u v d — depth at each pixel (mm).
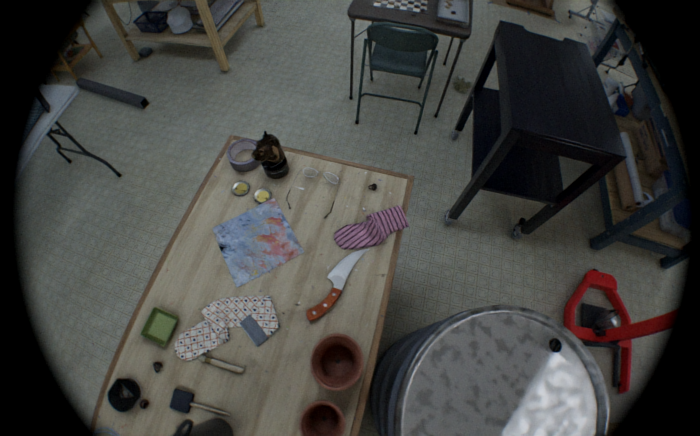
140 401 681
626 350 1471
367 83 2470
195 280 836
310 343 770
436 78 2527
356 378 644
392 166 2087
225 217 929
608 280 1639
